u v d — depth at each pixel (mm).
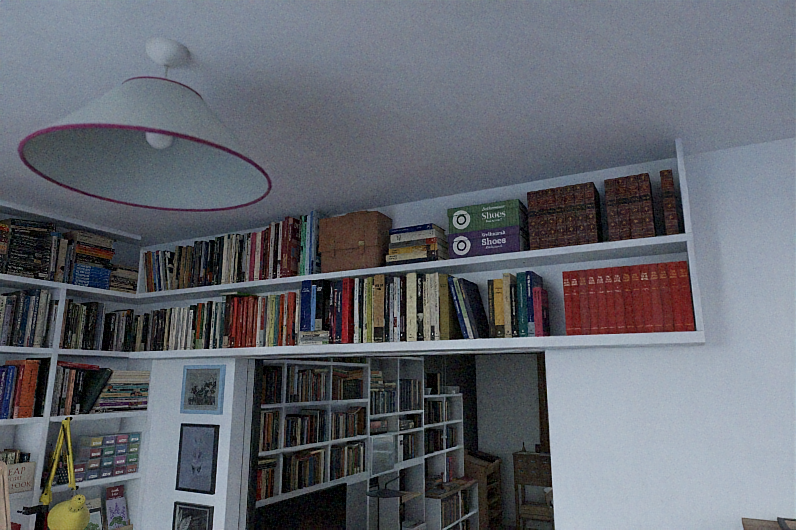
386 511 5348
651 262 1974
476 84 1508
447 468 6383
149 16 1229
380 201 2491
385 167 2094
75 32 1287
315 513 3723
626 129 1779
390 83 1503
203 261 2814
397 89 1534
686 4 1191
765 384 1750
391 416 5513
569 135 1822
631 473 1880
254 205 2549
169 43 1307
